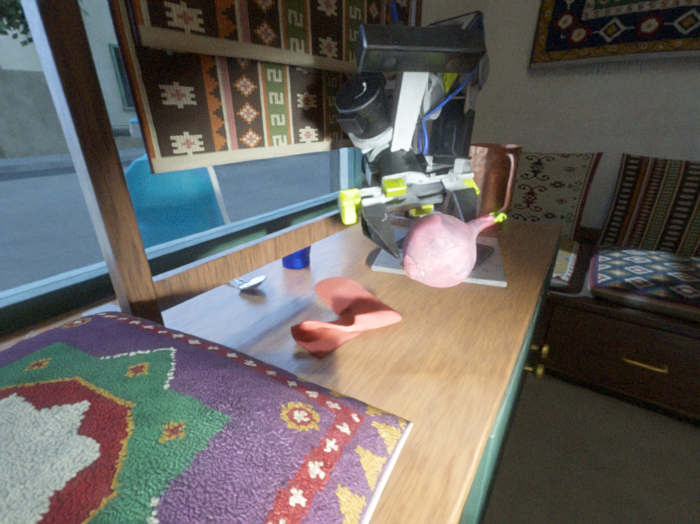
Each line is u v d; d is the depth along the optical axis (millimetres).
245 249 483
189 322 490
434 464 290
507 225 903
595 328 1021
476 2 1282
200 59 400
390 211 395
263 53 411
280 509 174
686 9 1090
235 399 217
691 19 1091
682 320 923
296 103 543
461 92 582
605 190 1386
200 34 351
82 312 516
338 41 520
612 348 1013
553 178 1382
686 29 1104
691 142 1205
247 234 776
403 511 256
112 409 206
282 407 224
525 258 698
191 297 428
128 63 342
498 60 1440
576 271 1209
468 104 574
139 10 302
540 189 1410
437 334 461
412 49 313
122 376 233
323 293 561
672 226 1207
